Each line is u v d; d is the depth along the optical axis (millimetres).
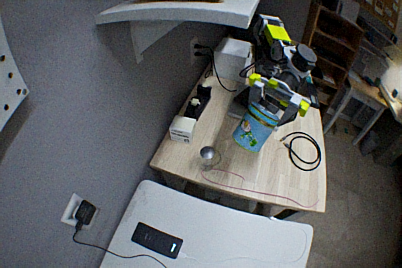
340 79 1212
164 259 388
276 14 1251
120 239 413
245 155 603
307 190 511
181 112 723
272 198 504
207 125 683
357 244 811
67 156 243
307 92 768
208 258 395
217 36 1002
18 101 115
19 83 110
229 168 573
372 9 632
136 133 470
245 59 743
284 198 501
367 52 1005
